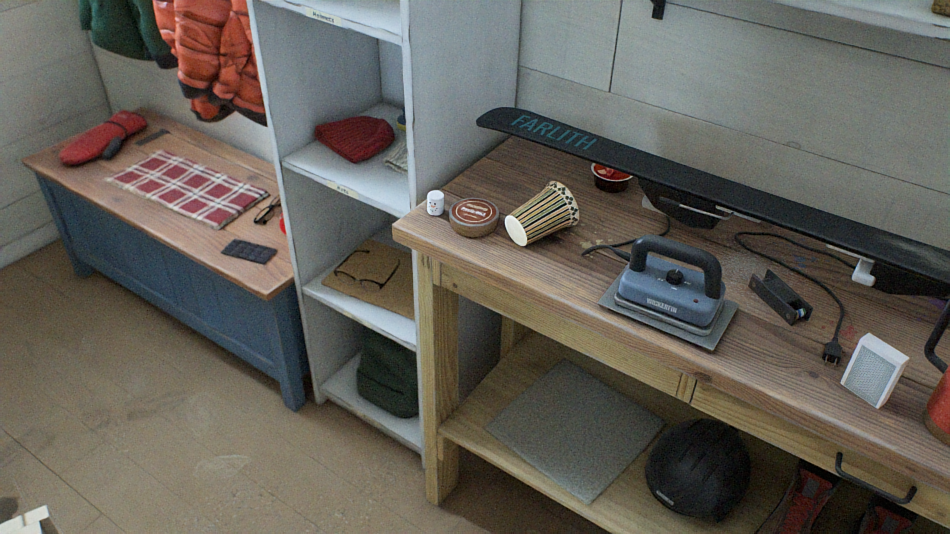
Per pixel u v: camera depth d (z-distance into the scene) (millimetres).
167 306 2290
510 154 1581
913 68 1180
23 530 879
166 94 2471
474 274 1320
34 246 2682
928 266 1097
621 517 1555
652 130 1502
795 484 1473
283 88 1590
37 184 2616
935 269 1092
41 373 2244
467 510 1909
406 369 1973
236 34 1794
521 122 1416
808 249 1341
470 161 1577
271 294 1853
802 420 1071
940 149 1217
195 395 2187
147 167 2255
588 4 1441
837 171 1331
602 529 1873
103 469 1988
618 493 1599
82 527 1857
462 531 1864
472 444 1692
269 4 1477
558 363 1878
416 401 2006
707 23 1330
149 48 2163
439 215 1408
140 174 2225
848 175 1323
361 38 1731
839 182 1339
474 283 1385
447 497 1938
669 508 1501
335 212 1890
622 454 1669
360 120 1743
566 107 1592
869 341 1037
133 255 2261
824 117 1297
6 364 2270
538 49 1557
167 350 2325
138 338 2363
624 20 1417
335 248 1946
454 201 1444
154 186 2176
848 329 1187
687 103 1430
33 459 2009
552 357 1903
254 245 1974
